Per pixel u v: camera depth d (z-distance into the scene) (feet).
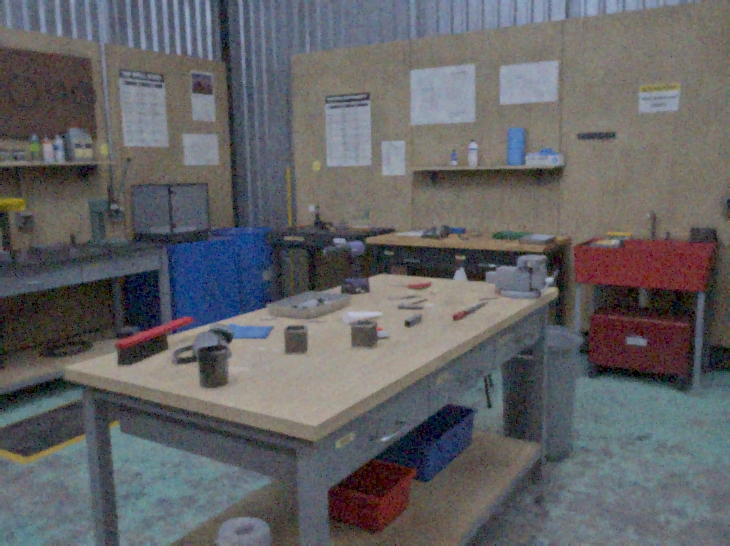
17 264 13.476
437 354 6.536
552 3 16.251
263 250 19.999
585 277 14.387
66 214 16.737
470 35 16.893
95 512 6.619
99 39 17.523
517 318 8.346
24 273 13.511
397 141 18.418
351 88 18.960
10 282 13.305
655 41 14.687
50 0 16.319
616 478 10.212
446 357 6.642
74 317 17.112
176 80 19.412
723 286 14.659
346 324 7.837
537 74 16.143
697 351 13.474
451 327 7.586
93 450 6.488
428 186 18.113
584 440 11.613
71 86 16.545
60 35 16.619
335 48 19.688
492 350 8.083
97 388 6.338
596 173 15.743
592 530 8.800
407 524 7.809
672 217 15.007
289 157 21.111
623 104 15.216
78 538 8.881
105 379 6.063
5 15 15.499
